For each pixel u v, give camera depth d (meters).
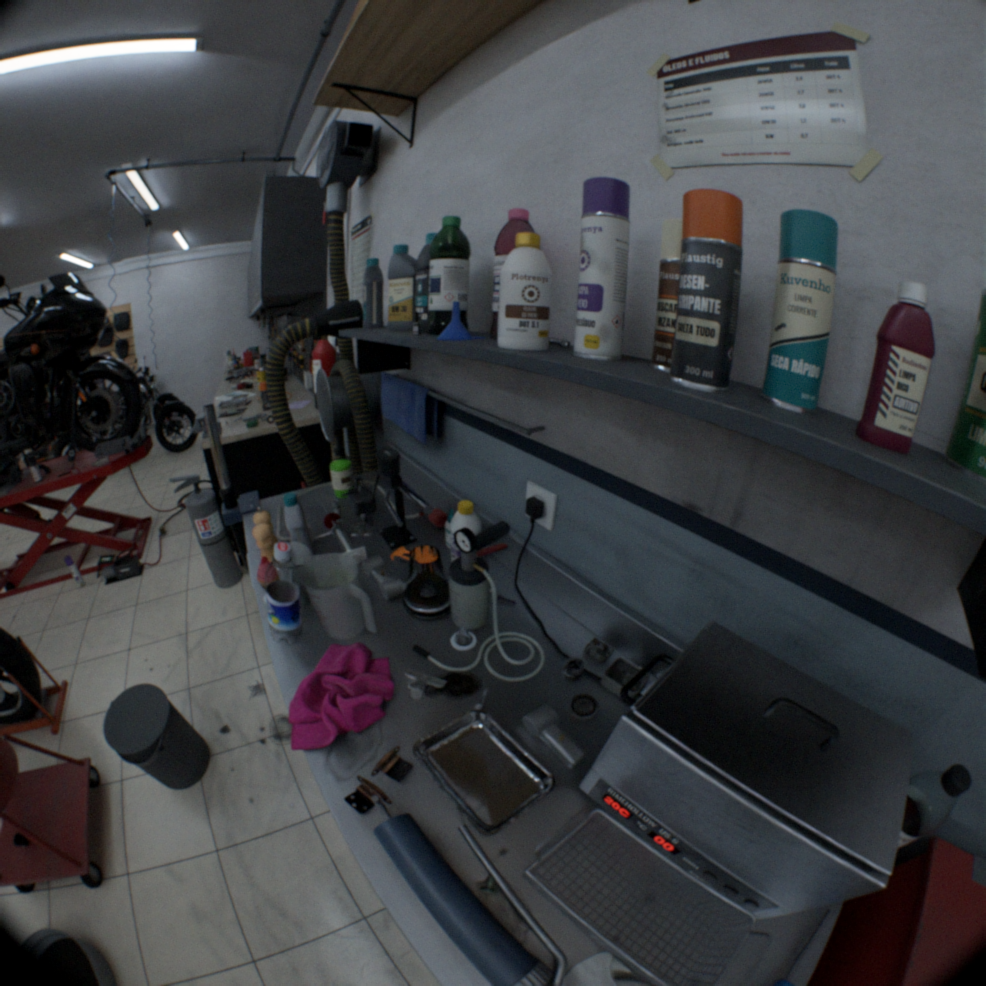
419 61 0.599
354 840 0.302
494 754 0.462
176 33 0.460
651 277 0.483
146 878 0.344
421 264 0.723
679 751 0.258
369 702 0.496
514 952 0.164
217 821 0.657
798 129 0.234
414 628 0.708
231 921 0.359
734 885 0.191
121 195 1.577
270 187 1.385
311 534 0.923
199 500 1.600
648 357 0.527
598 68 0.390
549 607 0.787
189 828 0.585
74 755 0.565
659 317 0.402
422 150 0.847
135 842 0.432
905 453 0.196
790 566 0.404
